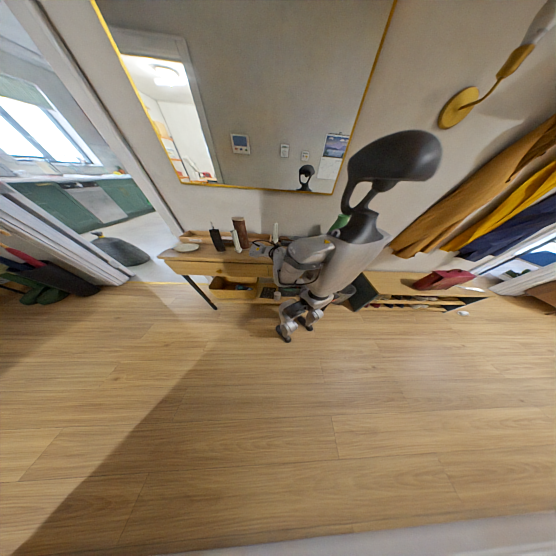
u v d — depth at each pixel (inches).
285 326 32.71
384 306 56.36
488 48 16.24
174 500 21.70
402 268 51.51
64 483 22.19
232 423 28.68
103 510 20.71
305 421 29.66
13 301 48.01
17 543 18.58
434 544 19.18
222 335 43.53
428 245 38.01
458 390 36.16
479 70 17.43
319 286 16.41
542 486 25.15
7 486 21.66
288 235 38.13
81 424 27.17
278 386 34.17
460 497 23.67
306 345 42.86
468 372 39.87
